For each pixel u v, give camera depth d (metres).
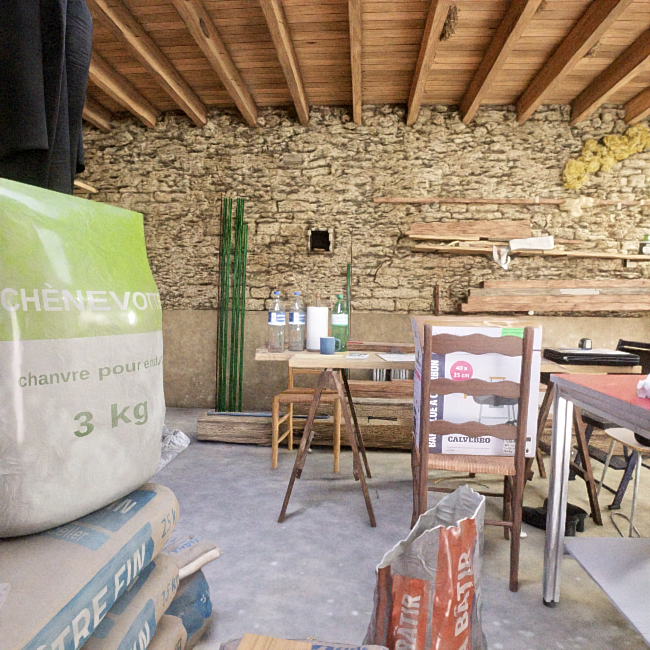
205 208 4.340
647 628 1.067
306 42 3.159
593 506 2.100
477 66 3.428
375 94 3.957
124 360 0.668
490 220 4.100
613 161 3.946
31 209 0.587
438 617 0.934
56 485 0.573
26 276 0.552
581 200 3.909
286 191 4.271
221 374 4.215
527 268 4.143
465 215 4.099
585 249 4.041
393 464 2.927
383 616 0.974
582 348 2.196
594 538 1.518
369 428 3.189
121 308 0.668
